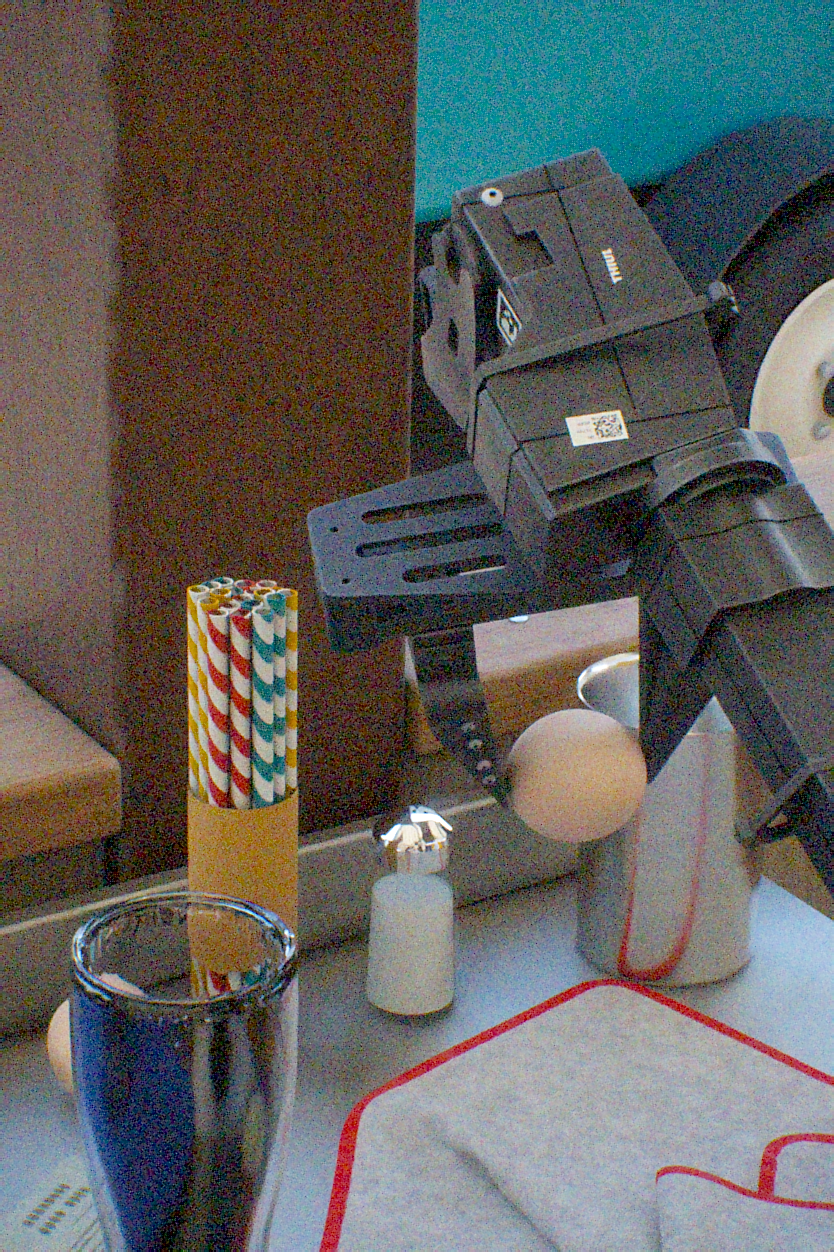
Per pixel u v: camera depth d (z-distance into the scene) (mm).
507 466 739
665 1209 992
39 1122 1077
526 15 3591
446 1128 1050
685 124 3806
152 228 1075
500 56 3589
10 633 1224
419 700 1218
